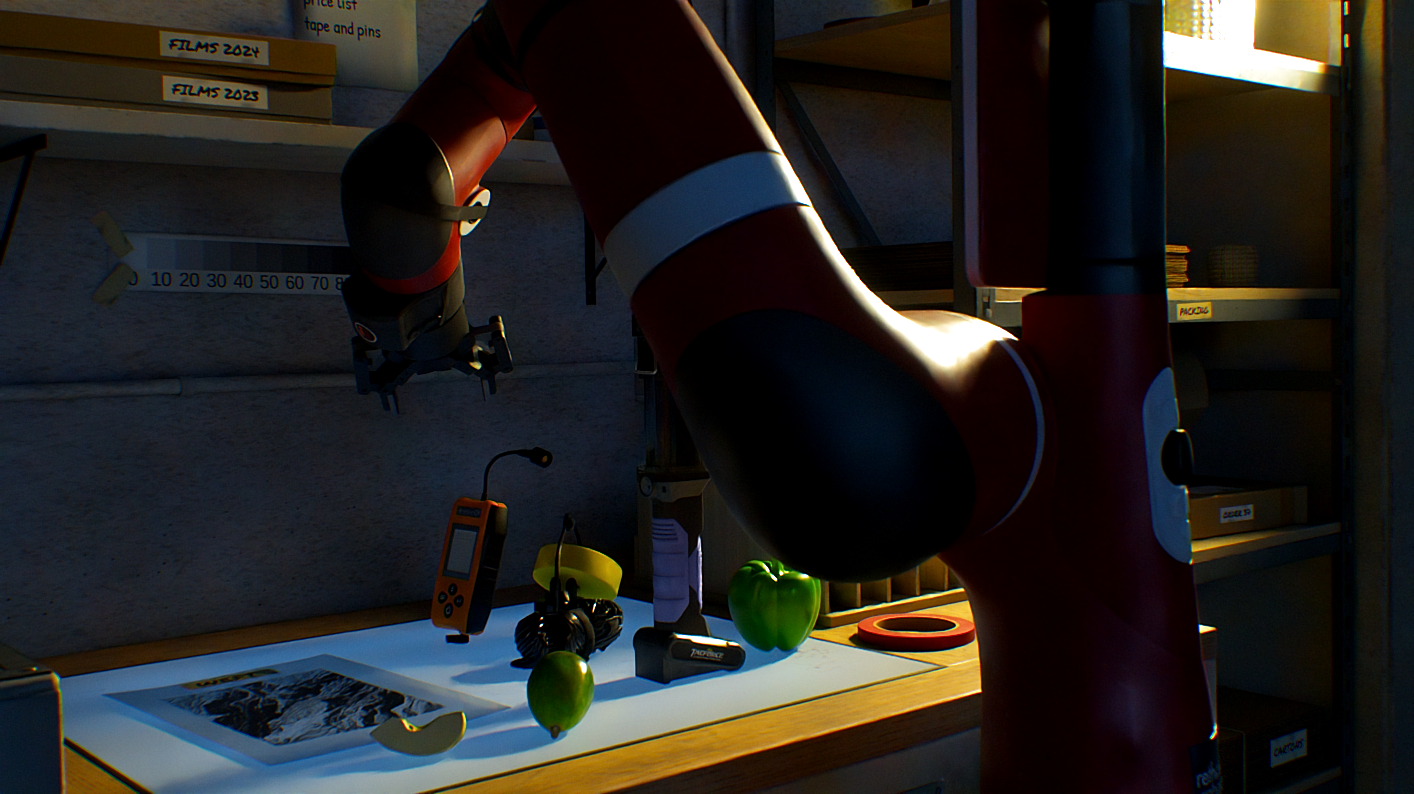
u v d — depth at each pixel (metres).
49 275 1.458
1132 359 0.821
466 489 1.764
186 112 1.352
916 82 2.212
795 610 1.356
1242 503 2.202
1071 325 0.826
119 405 1.503
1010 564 0.849
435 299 1.241
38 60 1.264
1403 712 2.338
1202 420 2.551
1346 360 2.322
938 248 1.865
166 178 1.530
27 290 1.445
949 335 0.785
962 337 0.793
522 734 1.118
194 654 1.412
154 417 1.526
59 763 0.777
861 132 2.184
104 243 1.491
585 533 1.875
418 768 1.036
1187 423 2.399
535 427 1.825
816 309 0.707
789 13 2.088
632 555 1.924
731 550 1.594
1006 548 0.850
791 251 0.716
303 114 1.427
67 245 1.468
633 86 0.734
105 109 1.285
